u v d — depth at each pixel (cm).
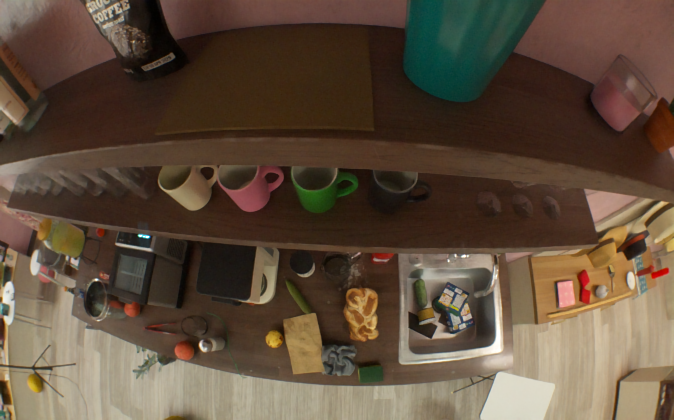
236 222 47.5
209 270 72.2
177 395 144.0
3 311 82.5
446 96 20.6
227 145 19.4
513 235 47.5
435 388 156.5
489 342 95.0
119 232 79.5
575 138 20.7
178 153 20.3
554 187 53.1
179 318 93.5
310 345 90.6
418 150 19.4
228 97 20.4
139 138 19.0
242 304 98.4
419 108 20.6
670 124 17.3
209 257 74.0
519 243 46.7
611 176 19.2
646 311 163.2
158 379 147.4
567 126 21.4
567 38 22.5
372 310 93.0
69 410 106.7
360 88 20.9
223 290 69.9
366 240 46.7
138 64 19.9
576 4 17.4
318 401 152.5
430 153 19.6
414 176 42.8
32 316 139.4
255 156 20.9
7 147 20.3
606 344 156.0
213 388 150.8
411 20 17.0
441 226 48.1
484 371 86.9
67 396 114.2
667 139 19.1
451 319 108.9
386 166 21.7
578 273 128.9
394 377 87.5
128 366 147.5
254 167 46.3
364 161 21.2
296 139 18.9
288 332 92.4
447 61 17.2
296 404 150.7
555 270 130.5
